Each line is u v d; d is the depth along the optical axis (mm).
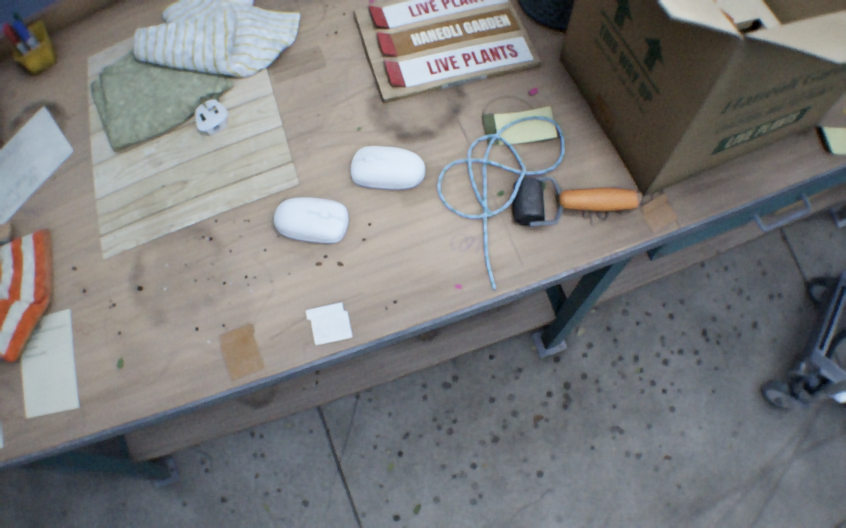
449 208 850
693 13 474
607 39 767
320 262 831
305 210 819
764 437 1604
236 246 840
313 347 795
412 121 898
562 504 1568
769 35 494
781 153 884
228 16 856
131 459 1377
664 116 715
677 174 825
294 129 897
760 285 1751
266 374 785
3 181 885
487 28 939
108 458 1254
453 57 920
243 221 852
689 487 1569
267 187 866
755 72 597
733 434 1611
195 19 871
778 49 561
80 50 970
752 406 1635
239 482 1592
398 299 814
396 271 826
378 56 923
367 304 813
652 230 841
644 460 1598
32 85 951
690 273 1766
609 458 1604
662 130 734
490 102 908
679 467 1588
